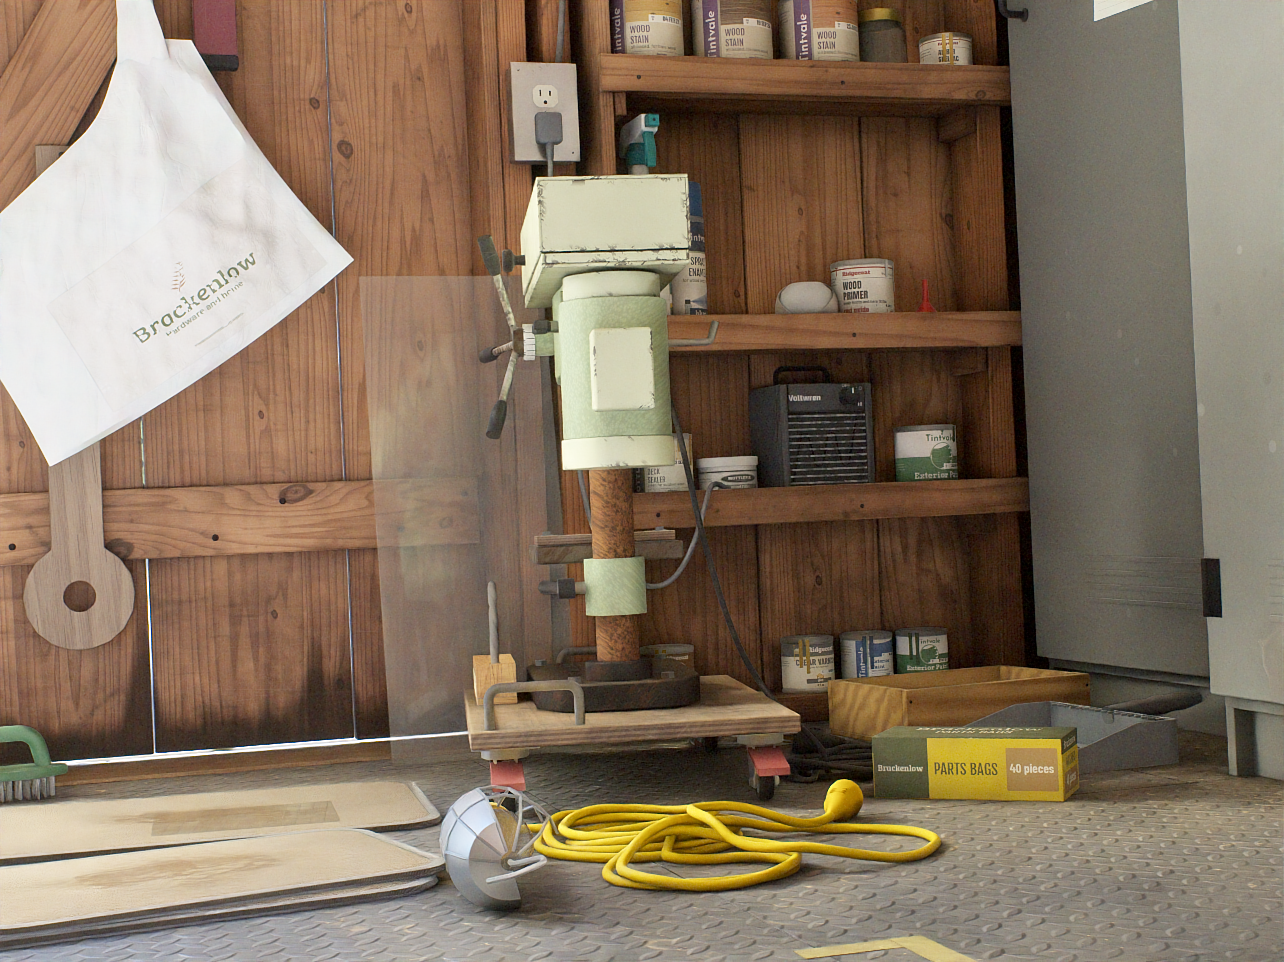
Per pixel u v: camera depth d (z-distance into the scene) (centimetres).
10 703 237.0
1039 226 252.0
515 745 184.3
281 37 249.2
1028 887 142.8
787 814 181.1
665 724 186.0
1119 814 173.0
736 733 186.7
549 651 245.5
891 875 149.6
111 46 240.7
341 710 249.3
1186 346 220.4
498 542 247.3
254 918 143.9
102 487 241.0
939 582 272.2
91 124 231.7
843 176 269.2
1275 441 180.7
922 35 273.5
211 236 232.1
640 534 211.1
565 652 230.5
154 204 230.4
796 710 255.6
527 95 242.2
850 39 256.0
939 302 273.2
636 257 187.1
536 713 199.1
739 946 127.8
